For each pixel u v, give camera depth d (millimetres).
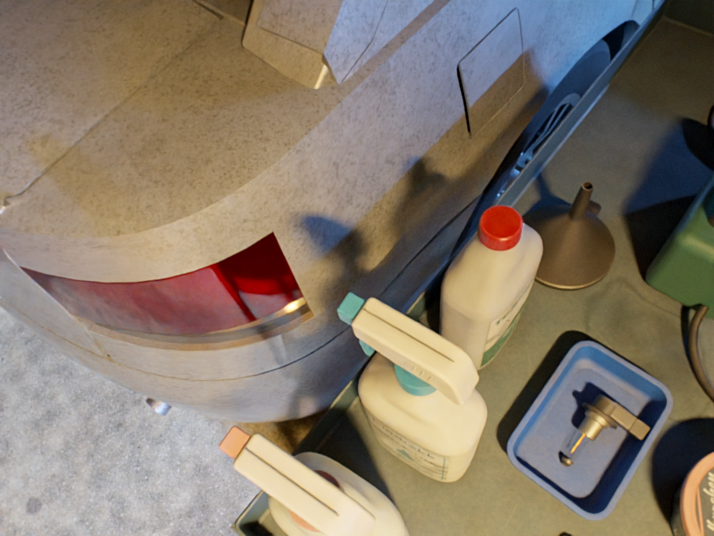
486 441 599
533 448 589
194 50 691
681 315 641
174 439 1456
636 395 602
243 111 643
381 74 673
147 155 628
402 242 849
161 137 636
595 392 608
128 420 1492
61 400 1537
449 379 356
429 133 772
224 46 690
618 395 605
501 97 861
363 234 764
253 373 851
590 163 748
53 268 645
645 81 803
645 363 620
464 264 495
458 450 448
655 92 792
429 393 405
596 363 618
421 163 789
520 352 640
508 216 461
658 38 837
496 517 565
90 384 1550
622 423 565
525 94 904
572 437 590
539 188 738
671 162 736
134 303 727
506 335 607
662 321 640
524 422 575
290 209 656
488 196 1045
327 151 658
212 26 714
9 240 627
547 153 742
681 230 574
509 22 796
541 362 632
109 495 1408
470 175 904
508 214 462
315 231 697
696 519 500
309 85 652
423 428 444
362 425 620
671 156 740
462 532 562
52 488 1431
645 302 652
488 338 548
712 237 562
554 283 665
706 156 735
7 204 620
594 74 1184
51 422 1511
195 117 644
